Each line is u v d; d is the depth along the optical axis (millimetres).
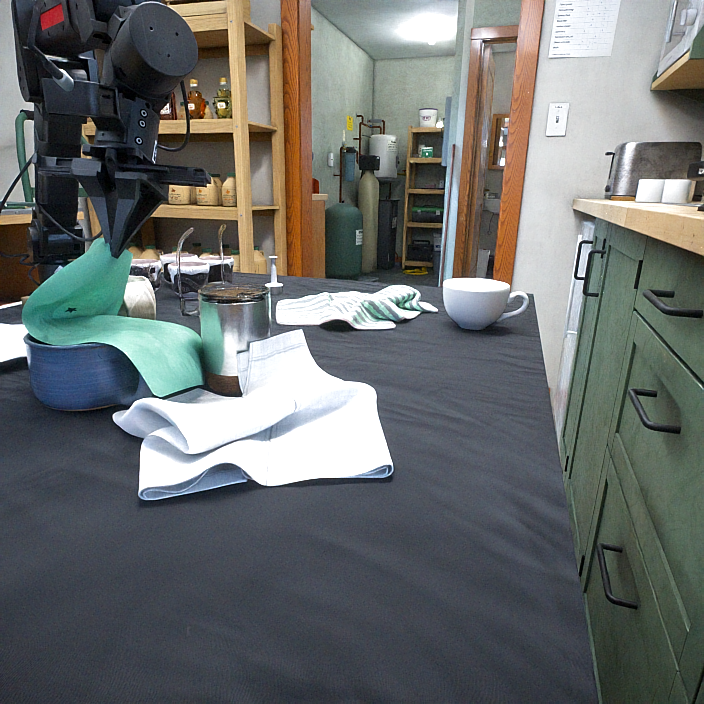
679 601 538
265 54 2172
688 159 1656
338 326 782
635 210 848
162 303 912
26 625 244
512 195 2043
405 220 5951
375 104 6040
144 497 337
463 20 3825
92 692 213
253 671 223
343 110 5162
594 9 1797
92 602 258
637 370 835
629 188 1726
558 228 2040
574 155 1948
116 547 298
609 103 1864
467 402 511
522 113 1948
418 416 477
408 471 384
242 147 1941
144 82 462
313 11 4245
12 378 550
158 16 440
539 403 512
